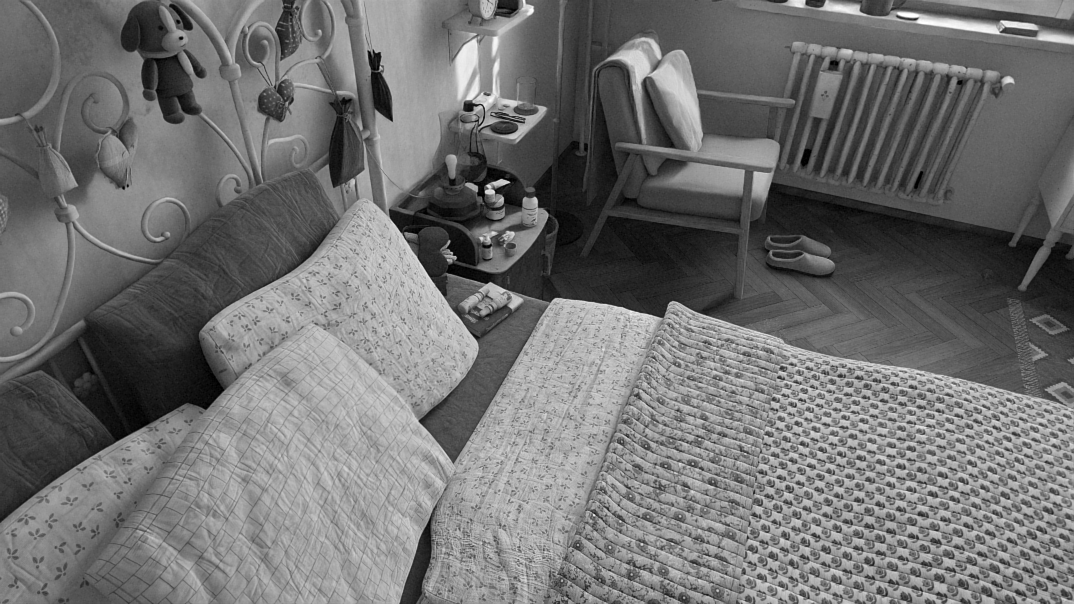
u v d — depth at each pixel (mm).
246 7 1319
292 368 1138
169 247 1369
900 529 1264
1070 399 2298
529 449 1426
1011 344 2518
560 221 3033
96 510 982
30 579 903
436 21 2073
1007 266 2909
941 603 1150
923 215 3155
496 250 2113
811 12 2822
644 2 3102
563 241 2935
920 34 2755
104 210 1215
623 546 1214
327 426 1137
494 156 2750
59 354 1208
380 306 1413
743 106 3197
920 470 1359
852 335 2533
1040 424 1452
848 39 2866
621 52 2532
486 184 2314
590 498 1270
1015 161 2885
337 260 1391
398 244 1535
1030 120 2778
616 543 1217
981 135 2878
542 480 1354
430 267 1787
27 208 1089
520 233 2190
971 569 1189
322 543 1058
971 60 2738
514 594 1159
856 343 2499
